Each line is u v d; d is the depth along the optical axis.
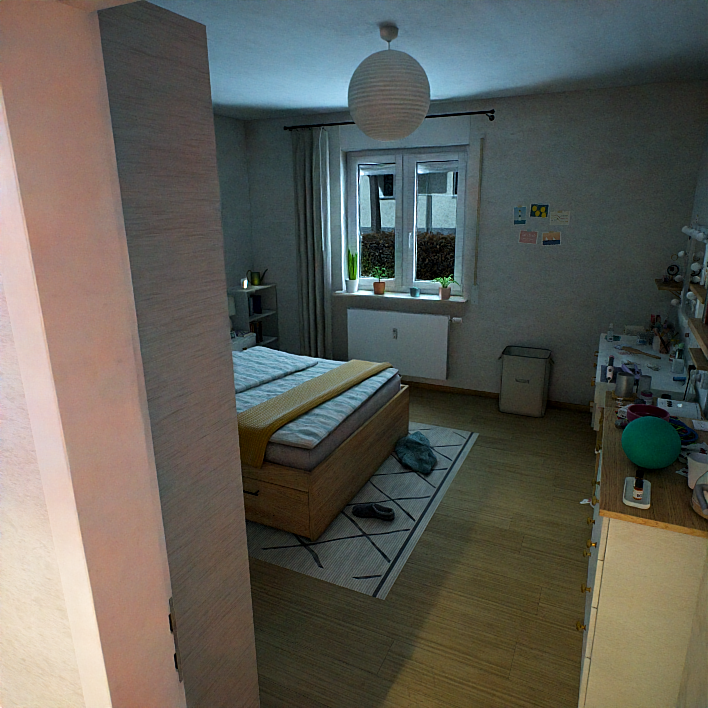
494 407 4.640
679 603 1.582
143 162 1.153
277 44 2.688
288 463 2.844
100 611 0.748
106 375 0.715
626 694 1.729
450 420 4.383
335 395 3.335
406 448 3.829
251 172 5.337
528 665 2.085
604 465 1.864
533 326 4.535
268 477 2.866
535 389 4.348
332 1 2.113
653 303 4.104
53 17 0.599
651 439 1.754
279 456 2.857
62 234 0.637
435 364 4.889
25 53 0.576
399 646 2.182
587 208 4.133
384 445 3.672
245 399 3.329
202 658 1.527
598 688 1.767
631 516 1.572
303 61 3.026
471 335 4.789
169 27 1.178
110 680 0.778
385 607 2.390
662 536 1.554
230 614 1.631
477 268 4.614
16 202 0.591
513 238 4.424
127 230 1.134
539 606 2.384
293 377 3.744
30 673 0.904
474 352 4.817
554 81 3.649
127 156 1.114
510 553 2.740
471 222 4.537
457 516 3.064
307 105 4.449
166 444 1.306
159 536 0.858
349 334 5.198
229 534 1.582
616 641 1.698
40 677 0.892
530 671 2.058
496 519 3.030
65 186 0.634
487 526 2.967
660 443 1.744
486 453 3.811
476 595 2.455
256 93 3.918
